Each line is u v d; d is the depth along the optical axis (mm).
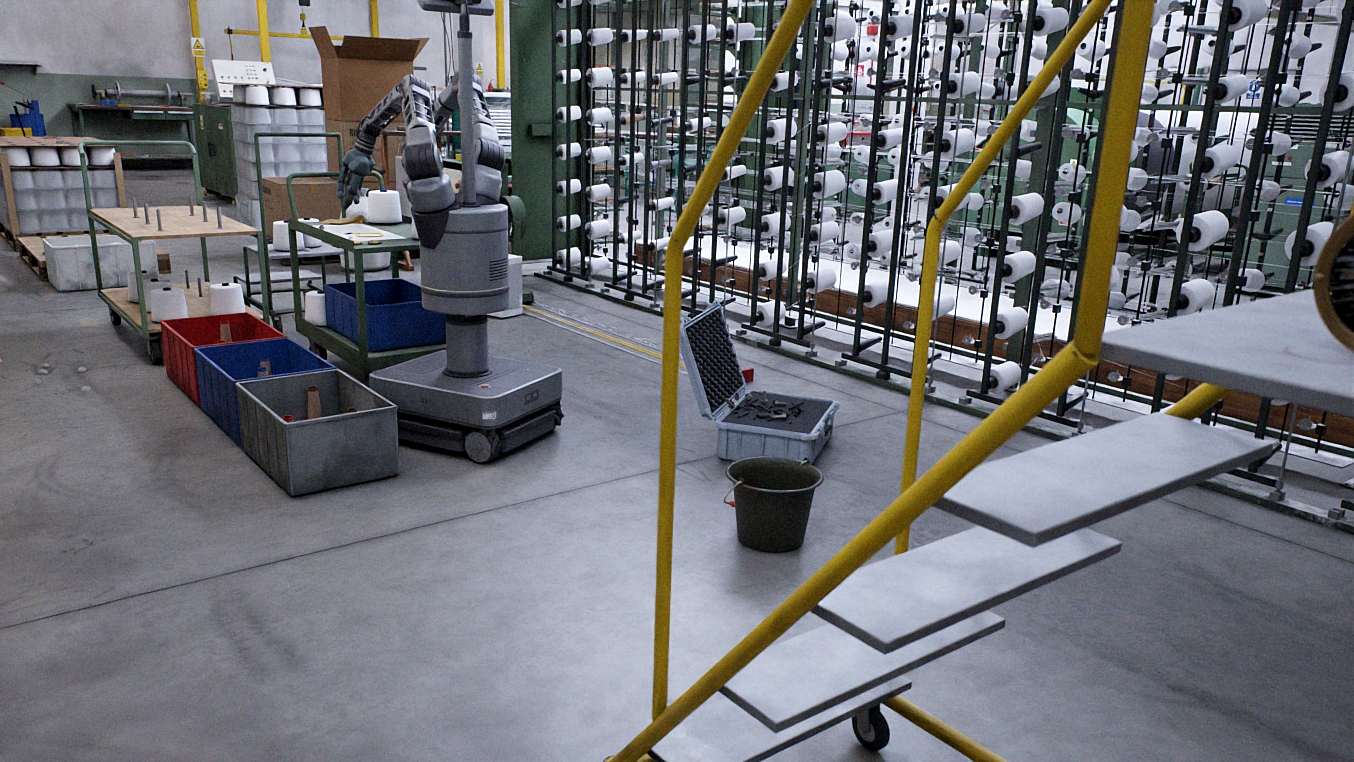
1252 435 4350
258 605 2913
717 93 6669
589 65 7958
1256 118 10880
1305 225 3660
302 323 5252
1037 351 5694
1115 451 1486
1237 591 3200
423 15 17400
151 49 15120
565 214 8188
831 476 4029
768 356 5820
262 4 12545
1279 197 7836
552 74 7429
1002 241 4640
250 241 9162
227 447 4127
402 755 2289
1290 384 955
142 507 3540
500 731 2383
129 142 5969
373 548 3284
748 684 1737
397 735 2358
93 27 14634
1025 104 1805
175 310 5249
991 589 1580
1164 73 4371
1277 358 1041
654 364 5571
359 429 3737
